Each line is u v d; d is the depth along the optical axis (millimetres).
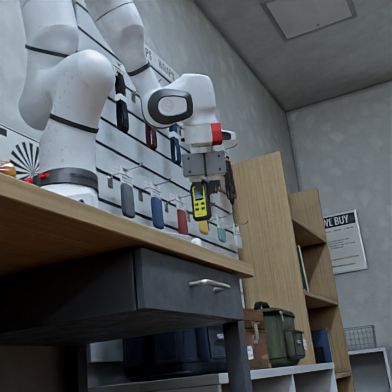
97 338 1279
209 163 1407
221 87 3208
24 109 1167
